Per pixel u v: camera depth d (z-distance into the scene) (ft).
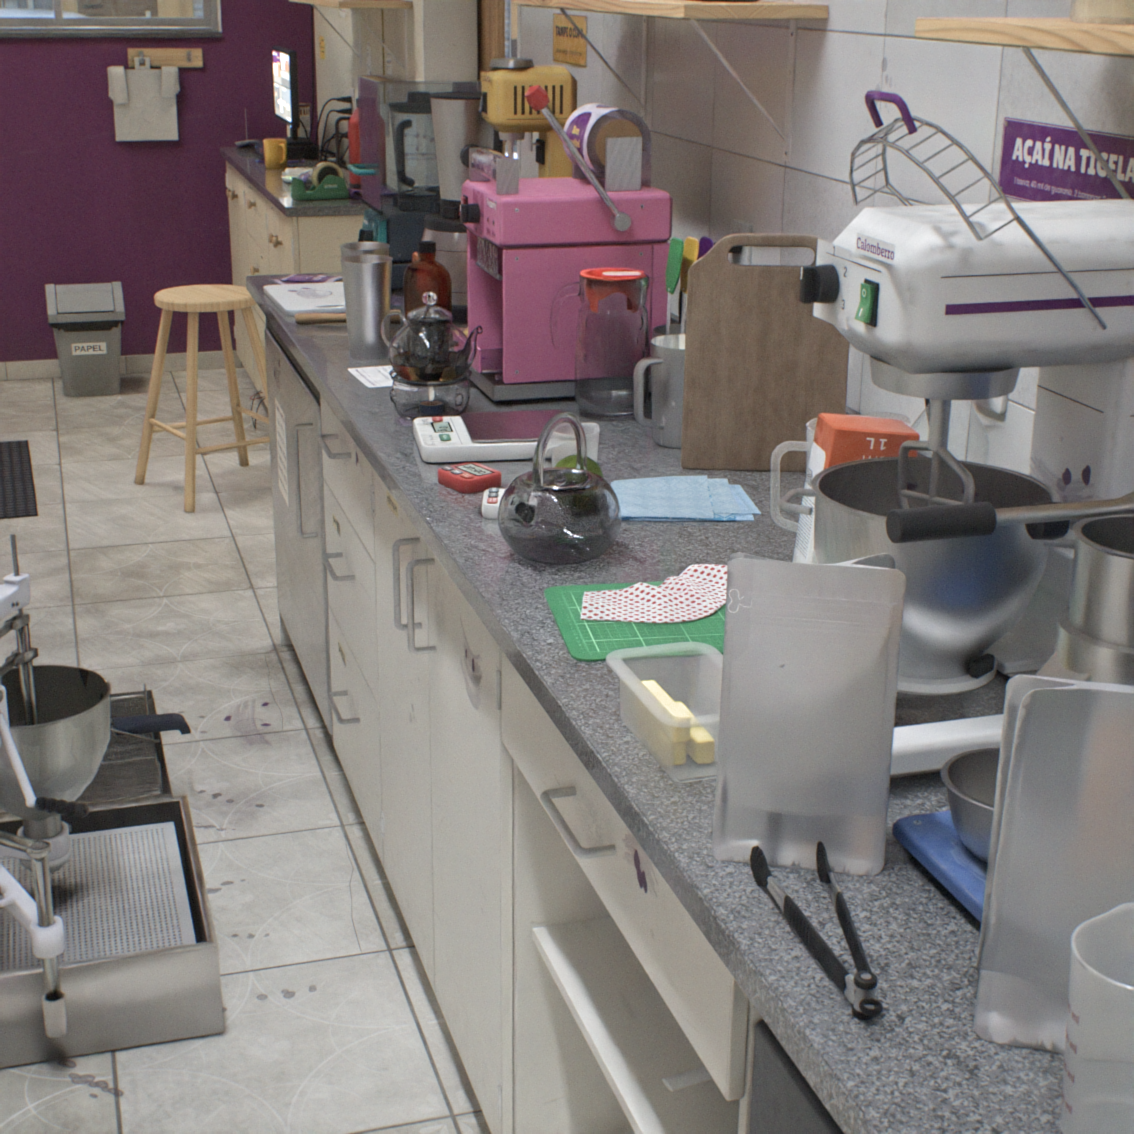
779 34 8.500
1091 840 3.576
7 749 8.238
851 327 4.818
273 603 14.623
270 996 9.045
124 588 14.934
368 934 9.643
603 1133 7.427
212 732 12.146
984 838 4.169
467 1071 7.906
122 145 21.833
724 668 4.335
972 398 4.764
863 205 7.795
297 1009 8.935
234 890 10.084
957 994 3.871
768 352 7.713
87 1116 8.086
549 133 10.046
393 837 9.304
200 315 22.801
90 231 22.054
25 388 21.931
